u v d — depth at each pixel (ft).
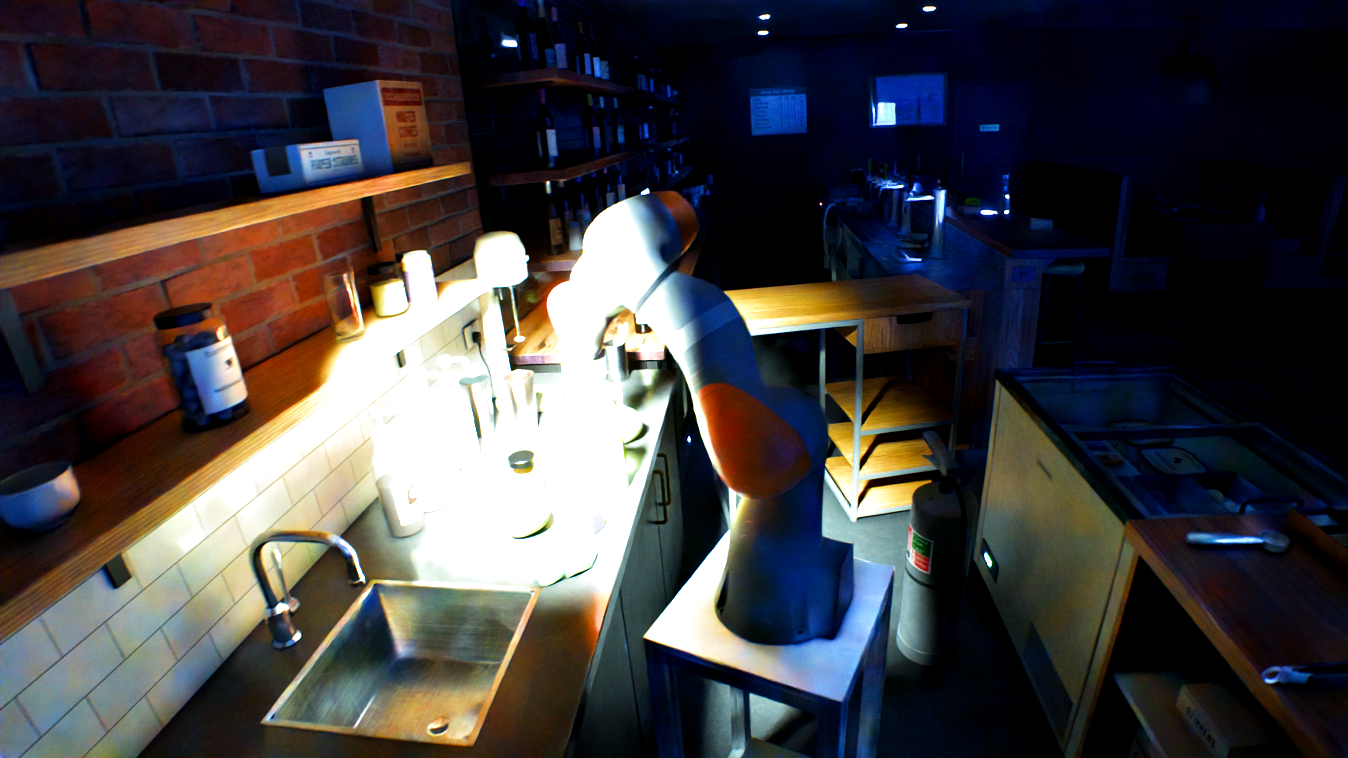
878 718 4.873
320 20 4.692
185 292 3.515
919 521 6.488
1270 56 21.045
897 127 23.572
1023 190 23.893
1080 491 5.277
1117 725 4.807
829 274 22.564
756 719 6.521
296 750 3.038
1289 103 21.532
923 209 15.394
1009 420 6.913
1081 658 5.203
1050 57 22.045
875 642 4.556
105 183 2.997
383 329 4.587
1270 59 21.081
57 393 2.756
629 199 3.674
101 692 2.836
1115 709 4.745
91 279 2.937
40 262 1.998
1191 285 20.172
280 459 4.238
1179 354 14.751
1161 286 18.468
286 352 4.255
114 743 2.874
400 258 5.201
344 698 3.861
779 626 3.793
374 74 5.466
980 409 11.089
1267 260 17.790
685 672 7.197
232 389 3.122
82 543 2.161
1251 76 21.380
